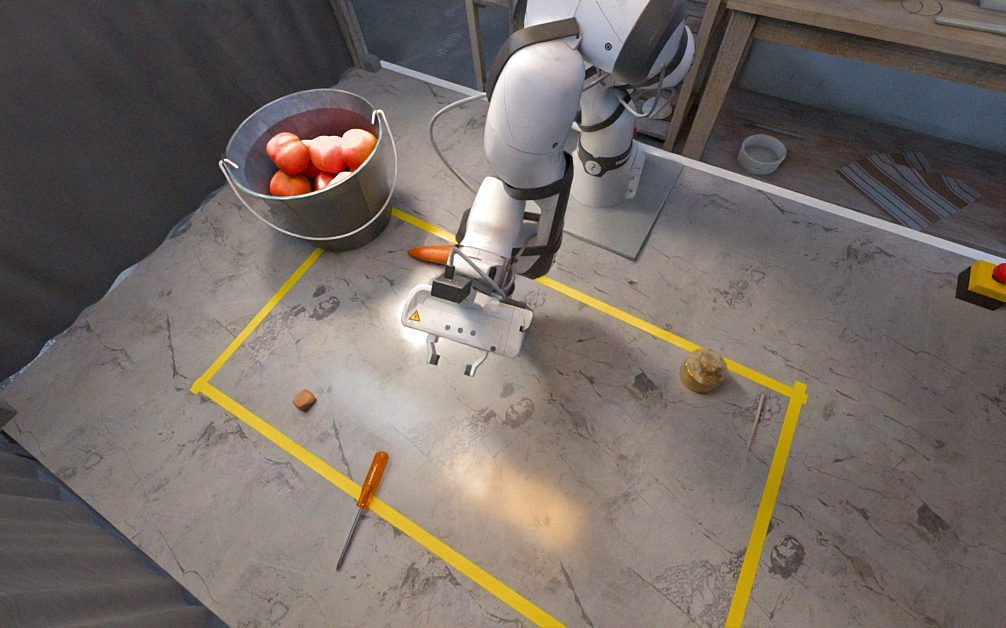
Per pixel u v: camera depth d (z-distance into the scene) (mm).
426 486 810
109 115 925
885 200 1693
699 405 849
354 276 1038
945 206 1663
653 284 979
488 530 770
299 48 1229
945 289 931
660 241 1032
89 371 963
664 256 1012
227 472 844
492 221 687
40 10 784
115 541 785
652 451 815
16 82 792
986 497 748
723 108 1984
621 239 1025
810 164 1801
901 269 960
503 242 698
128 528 808
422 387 900
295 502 811
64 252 958
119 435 891
